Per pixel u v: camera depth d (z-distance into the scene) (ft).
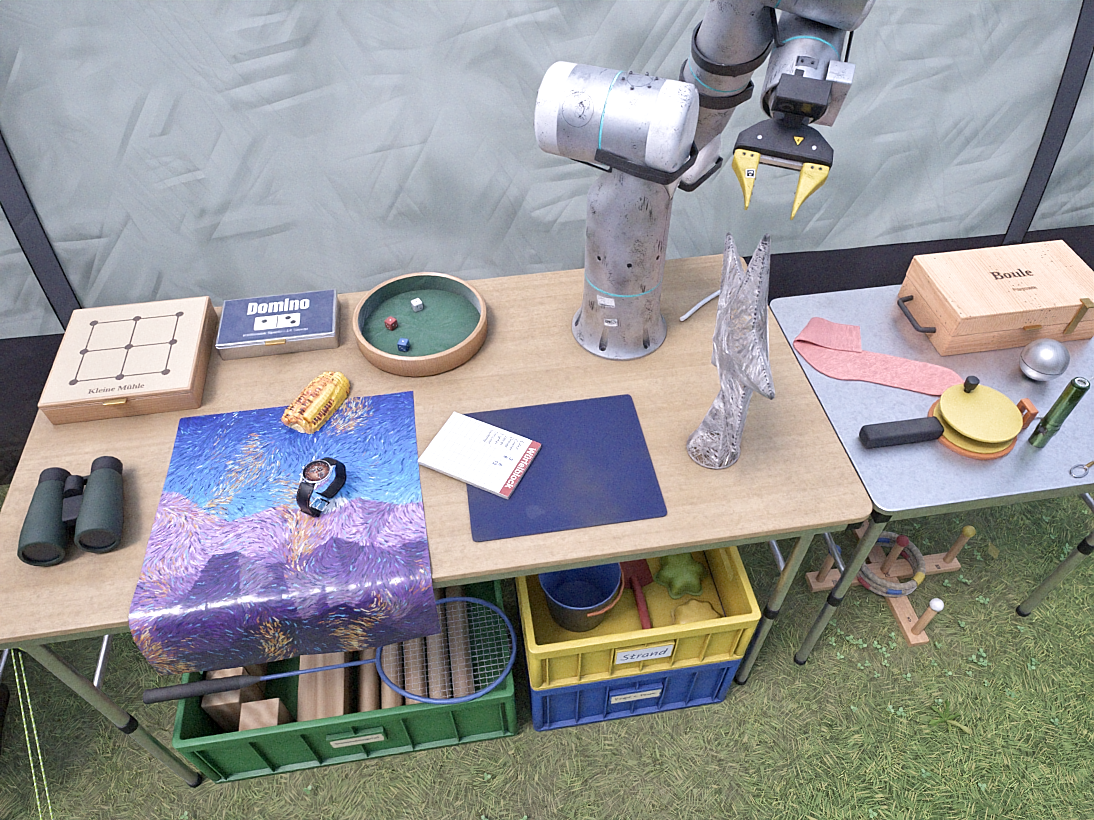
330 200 5.218
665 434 3.756
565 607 4.395
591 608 4.386
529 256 5.746
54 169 4.805
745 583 4.384
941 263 4.553
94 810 4.786
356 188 5.202
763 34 3.603
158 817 4.756
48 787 4.876
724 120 4.161
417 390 3.964
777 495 3.512
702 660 4.596
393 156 5.121
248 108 4.824
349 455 3.681
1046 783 4.843
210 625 3.168
